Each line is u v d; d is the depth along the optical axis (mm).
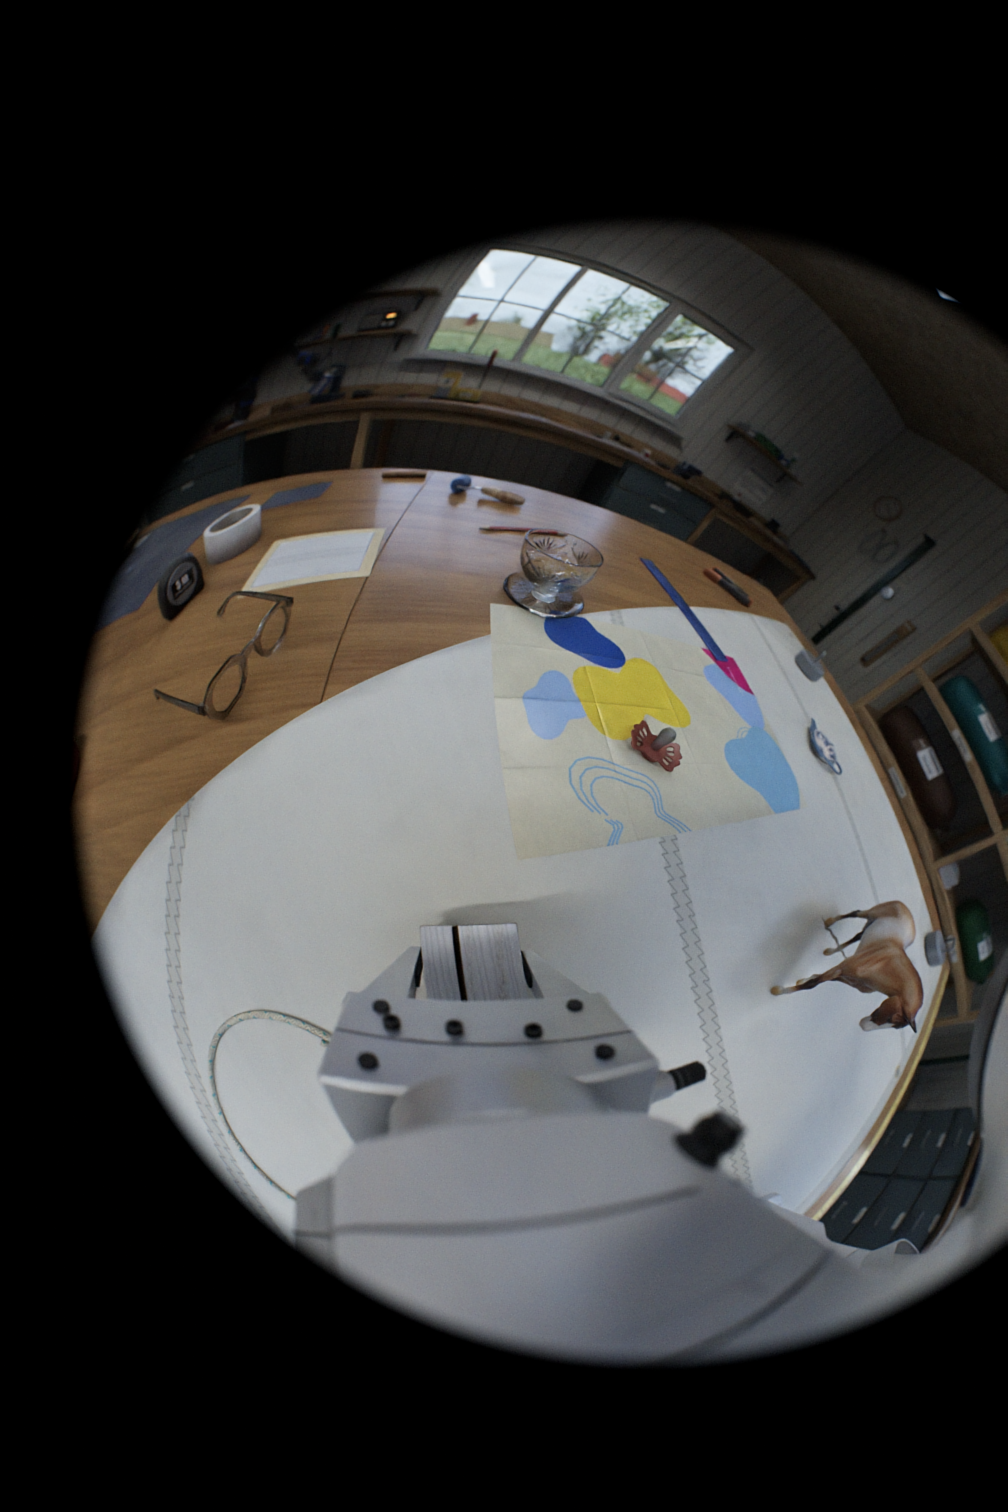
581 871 247
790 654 794
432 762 218
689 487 1515
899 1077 332
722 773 391
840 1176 191
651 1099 76
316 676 179
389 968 110
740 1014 257
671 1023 224
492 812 230
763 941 311
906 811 1691
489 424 837
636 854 280
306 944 117
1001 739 1228
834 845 473
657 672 415
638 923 252
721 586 765
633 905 257
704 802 352
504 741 259
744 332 591
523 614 336
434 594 281
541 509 506
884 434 1286
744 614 746
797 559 2278
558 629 355
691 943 268
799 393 1076
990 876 1527
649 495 1544
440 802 210
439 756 223
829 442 1511
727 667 533
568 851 249
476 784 231
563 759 283
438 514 344
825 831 474
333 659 193
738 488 2021
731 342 700
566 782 274
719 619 630
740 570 2982
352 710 192
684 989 244
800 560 2306
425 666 244
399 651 235
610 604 440
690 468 1361
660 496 1565
